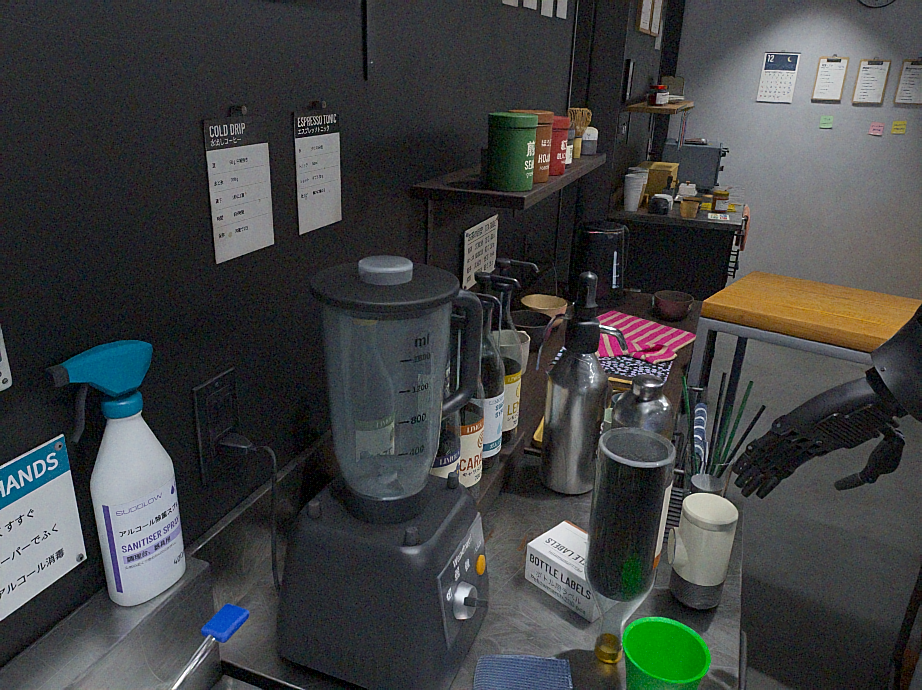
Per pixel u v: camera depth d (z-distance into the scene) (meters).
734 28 4.583
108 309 0.645
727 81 4.696
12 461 0.574
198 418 0.777
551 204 2.144
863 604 2.160
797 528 2.510
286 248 0.891
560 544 0.930
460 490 0.807
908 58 4.303
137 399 0.625
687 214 3.054
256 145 0.800
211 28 0.709
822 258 4.832
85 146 0.595
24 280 0.563
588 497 1.132
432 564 0.711
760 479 0.776
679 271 3.103
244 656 0.810
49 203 0.573
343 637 0.748
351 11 0.942
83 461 0.647
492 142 1.157
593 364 1.079
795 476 2.834
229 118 0.750
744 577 2.257
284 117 0.844
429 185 1.204
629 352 1.679
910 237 4.603
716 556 0.863
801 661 1.942
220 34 0.722
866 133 4.506
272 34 0.798
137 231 0.662
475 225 1.536
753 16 4.524
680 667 0.736
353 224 1.039
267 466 0.930
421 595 0.707
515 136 1.137
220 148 0.746
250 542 0.893
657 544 0.741
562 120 1.322
